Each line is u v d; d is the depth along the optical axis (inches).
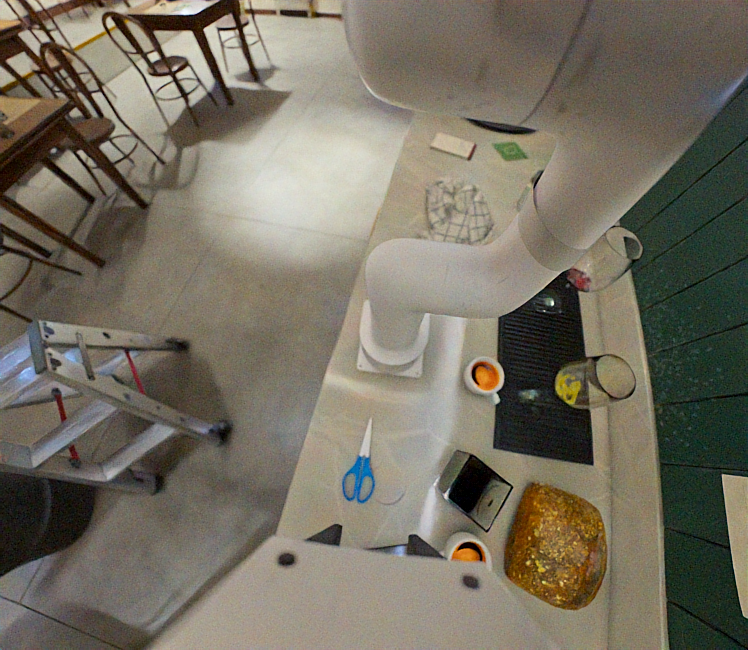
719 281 12.14
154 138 87.12
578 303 21.29
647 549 12.43
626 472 15.26
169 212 72.22
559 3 2.47
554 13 2.54
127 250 66.61
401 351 16.25
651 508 12.96
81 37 96.43
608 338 19.67
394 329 12.69
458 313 10.22
